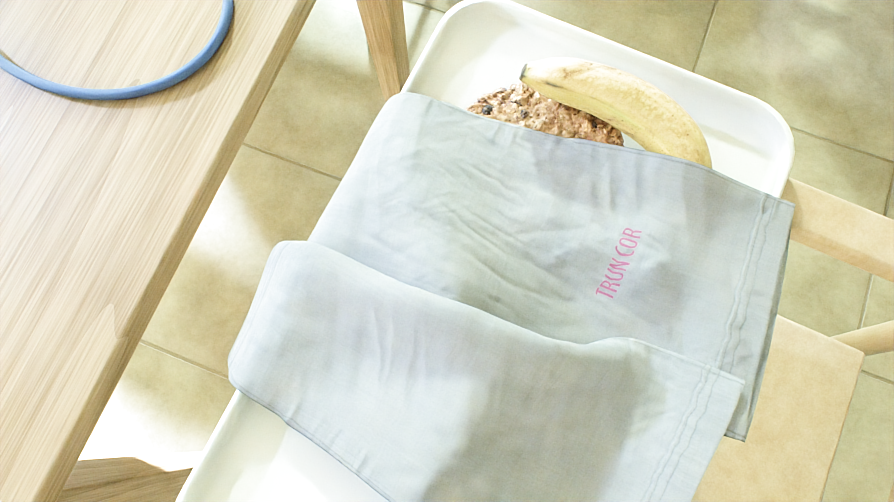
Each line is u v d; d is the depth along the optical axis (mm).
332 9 1343
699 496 556
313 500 382
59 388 395
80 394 394
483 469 365
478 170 416
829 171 1232
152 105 446
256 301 426
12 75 454
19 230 423
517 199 414
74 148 438
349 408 380
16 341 403
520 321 392
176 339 1162
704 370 383
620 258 403
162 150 437
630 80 404
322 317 392
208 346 1158
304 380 389
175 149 437
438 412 360
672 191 404
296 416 385
